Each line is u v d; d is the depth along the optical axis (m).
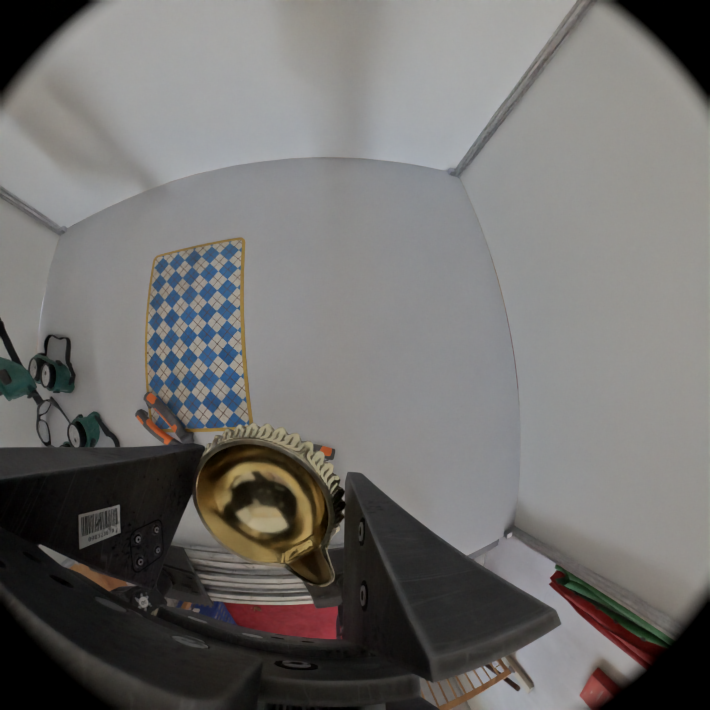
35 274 0.242
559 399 0.349
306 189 0.447
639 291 0.167
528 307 0.419
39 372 0.223
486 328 0.472
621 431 0.202
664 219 0.101
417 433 0.416
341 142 0.427
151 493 0.051
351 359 0.414
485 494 0.423
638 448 0.164
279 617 0.958
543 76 0.155
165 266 0.371
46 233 0.252
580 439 0.288
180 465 0.072
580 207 0.233
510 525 0.424
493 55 0.160
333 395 0.400
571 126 0.171
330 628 0.995
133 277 0.357
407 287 0.451
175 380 0.351
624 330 0.204
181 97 0.195
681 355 0.110
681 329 0.108
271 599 0.287
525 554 0.804
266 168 0.440
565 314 0.325
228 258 0.396
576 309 0.298
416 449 0.411
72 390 0.288
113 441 0.293
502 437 0.447
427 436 0.418
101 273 0.338
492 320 0.478
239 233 0.409
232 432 0.086
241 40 0.133
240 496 0.094
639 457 0.158
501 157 0.365
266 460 0.101
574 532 0.242
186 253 0.382
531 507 0.383
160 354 0.351
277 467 0.102
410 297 0.449
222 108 0.258
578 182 0.216
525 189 0.340
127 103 0.147
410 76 0.243
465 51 0.167
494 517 0.419
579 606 0.298
